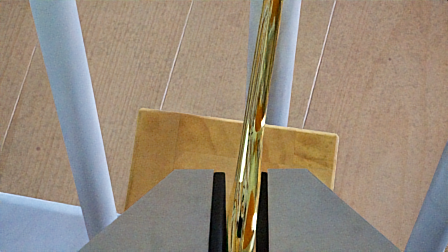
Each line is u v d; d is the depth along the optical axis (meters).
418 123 1.054
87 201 0.484
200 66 1.073
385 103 1.060
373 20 1.083
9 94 1.069
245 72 1.071
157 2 1.092
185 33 1.083
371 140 1.051
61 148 1.054
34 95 1.068
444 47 1.074
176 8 1.090
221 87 1.067
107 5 1.092
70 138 0.439
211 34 1.082
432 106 1.059
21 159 1.051
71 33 0.382
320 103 1.061
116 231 0.197
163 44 1.080
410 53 1.073
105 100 1.066
